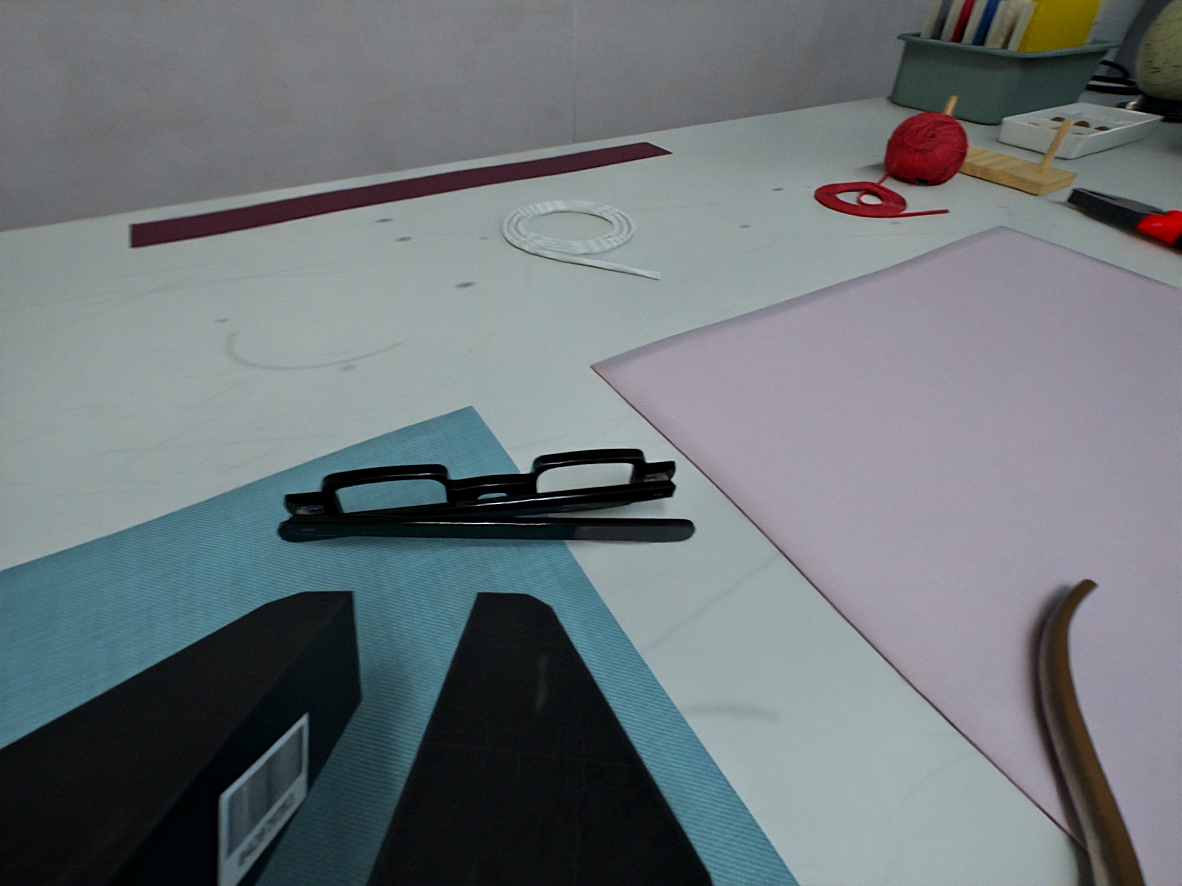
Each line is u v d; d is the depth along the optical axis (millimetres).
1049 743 163
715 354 311
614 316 344
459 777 67
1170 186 545
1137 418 275
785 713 170
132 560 205
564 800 64
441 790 65
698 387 288
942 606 195
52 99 482
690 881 55
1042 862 143
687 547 215
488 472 241
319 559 206
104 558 205
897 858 143
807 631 190
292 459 248
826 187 519
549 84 693
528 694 82
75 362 300
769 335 327
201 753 70
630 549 214
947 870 142
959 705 170
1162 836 146
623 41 710
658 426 265
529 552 210
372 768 155
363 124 614
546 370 301
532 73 675
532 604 107
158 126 528
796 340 323
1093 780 147
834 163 585
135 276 374
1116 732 165
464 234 434
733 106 856
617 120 769
